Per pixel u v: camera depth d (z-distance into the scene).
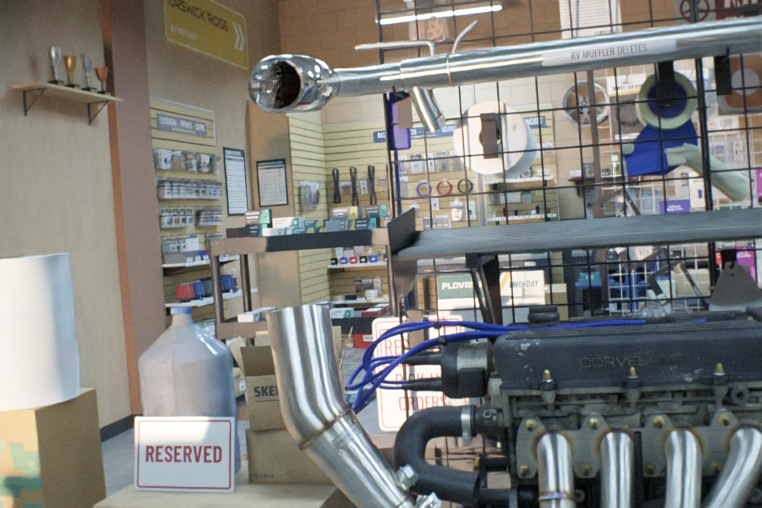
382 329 1.813
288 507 2.151
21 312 2.269
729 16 8.524
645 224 1.590
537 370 1.262
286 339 1.192
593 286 6.845
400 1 9.331
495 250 1.481
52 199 5.388
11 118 5.030
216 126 7.870
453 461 1.840
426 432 1.316
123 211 6.084
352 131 9.497
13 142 5.038
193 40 7.483
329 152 9.569
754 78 1.726
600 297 8.957
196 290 6.833
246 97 8.602
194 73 7.486
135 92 6.341
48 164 5.367
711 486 1.241
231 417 2.339
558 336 1.267
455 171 9.259
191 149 7.305
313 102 1.590
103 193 5.971
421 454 1.291
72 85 5.440
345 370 7.970
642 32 1.561
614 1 1.680
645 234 1.462
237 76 8.410
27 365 2.274
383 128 9.413
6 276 2.256
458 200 9.257
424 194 9.335
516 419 1.282
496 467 1.470
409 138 1.776
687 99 1.655
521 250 1.473
